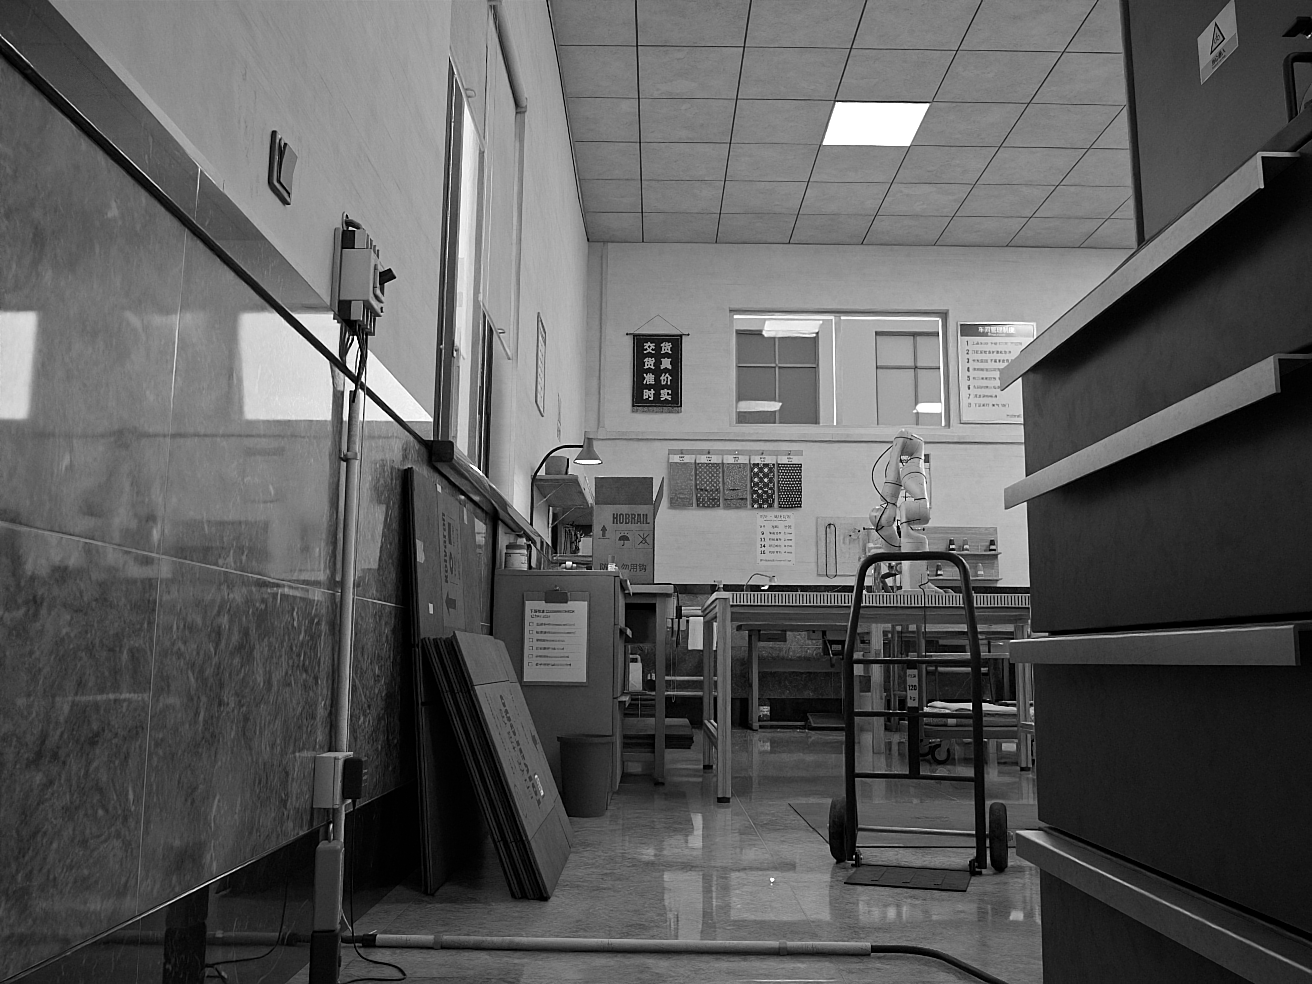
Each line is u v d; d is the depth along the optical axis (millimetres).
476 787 2404
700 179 8058
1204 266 817
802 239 9194
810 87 6740
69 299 1076
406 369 2629
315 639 1876
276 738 1684
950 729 5496
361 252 2032
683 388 9106
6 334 970
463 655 2402
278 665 1692
